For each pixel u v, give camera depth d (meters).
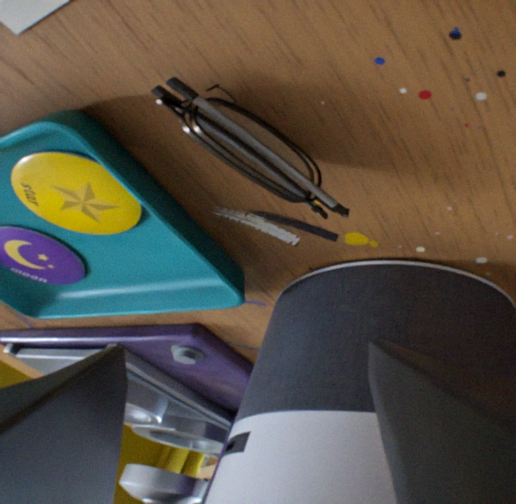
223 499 0.160
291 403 0.177
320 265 0.231
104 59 0.155
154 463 0.896
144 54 0.152
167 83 0.141
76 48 0.153
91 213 0.216
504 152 0.157
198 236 0.210
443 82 0.140
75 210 0.216
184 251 0.235
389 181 0.180
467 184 0.173
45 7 0.137
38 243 0.247
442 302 0.195
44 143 0.190
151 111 0.173
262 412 0.183
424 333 0.184
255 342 0.311
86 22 0.143
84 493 0.074
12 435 0.057
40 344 0.360
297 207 0.201
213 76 0.155
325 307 0.207
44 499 0.060
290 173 0.159
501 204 0.177
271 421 0.176
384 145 0.166
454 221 0.190
